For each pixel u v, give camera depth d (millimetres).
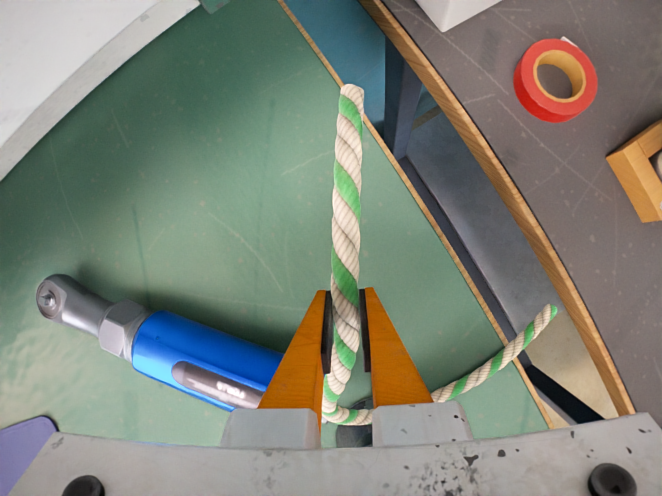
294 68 233
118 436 250
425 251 220
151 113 248
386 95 553
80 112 257
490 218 834
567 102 237
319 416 82
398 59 406
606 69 249
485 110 263
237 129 238
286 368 85
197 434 240
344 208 107
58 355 258
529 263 820
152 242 246
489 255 834
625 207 247
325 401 140
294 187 232
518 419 211
